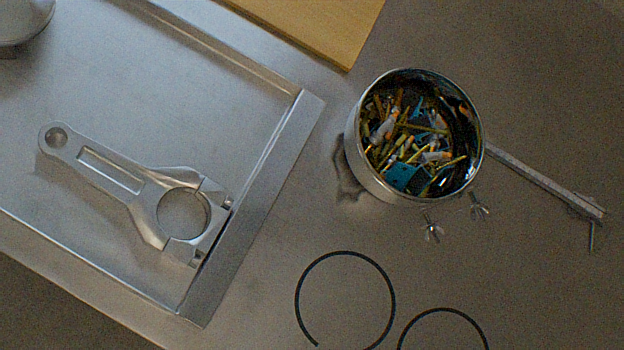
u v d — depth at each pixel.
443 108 0.879
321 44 0.892
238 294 0.815
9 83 0.860
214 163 0.850
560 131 0.898
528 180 0.876
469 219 0.857
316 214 0.846
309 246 0.835
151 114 0.861
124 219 0.825
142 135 0.853
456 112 0.859
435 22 0.926
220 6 0.910
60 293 1.700
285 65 0.894
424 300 0.826
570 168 0.885
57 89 0.862
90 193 0.831
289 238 0.836
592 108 0.911
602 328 0.830
